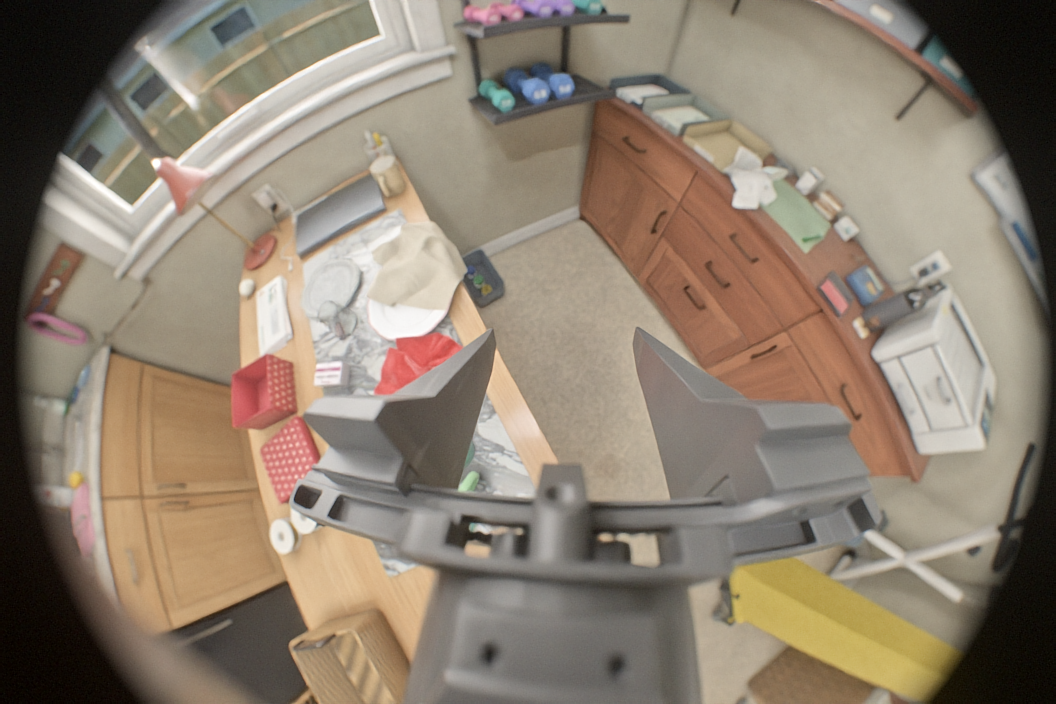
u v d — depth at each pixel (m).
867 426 0.515
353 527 0.058
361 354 0.552
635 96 0.814
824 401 0.644
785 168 0.667
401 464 0.064
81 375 0.386
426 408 0.076
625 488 1.129
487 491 0.463
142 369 0.634
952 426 0.287
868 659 0.275
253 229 0.679
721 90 0.733
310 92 0.500
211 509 0.745
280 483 0.444
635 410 1.232
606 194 1.210
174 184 0.292
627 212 1.150
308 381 0.540
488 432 0.495
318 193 0.736
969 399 0.266
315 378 0.505
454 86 0.664
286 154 0.567
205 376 0.984
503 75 0.694
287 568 0.413
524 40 0.604
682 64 0.783
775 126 0.651
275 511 0.451
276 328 0.576
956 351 0.303
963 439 0.260
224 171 0.472
